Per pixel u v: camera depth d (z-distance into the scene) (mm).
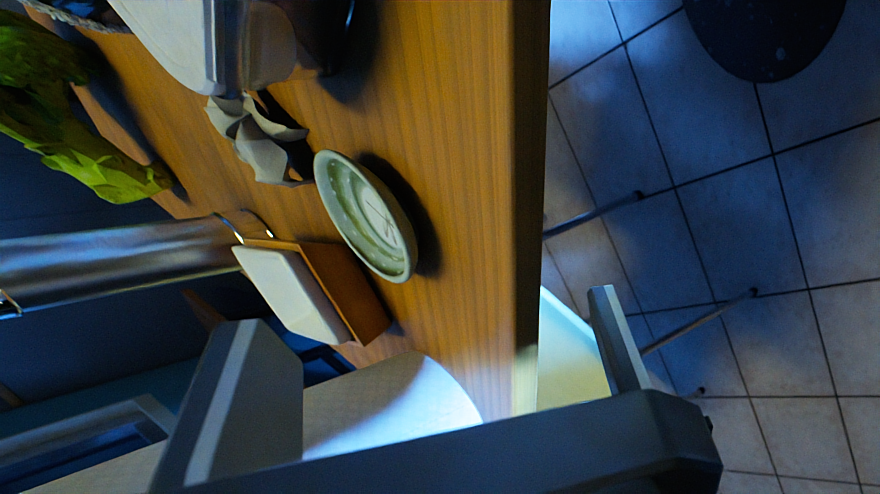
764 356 1244
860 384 1148
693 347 1349
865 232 951
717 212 1085
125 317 1839
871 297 1018
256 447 106
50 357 1738
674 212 1140
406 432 413
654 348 911
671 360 1421
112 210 1915
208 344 110
